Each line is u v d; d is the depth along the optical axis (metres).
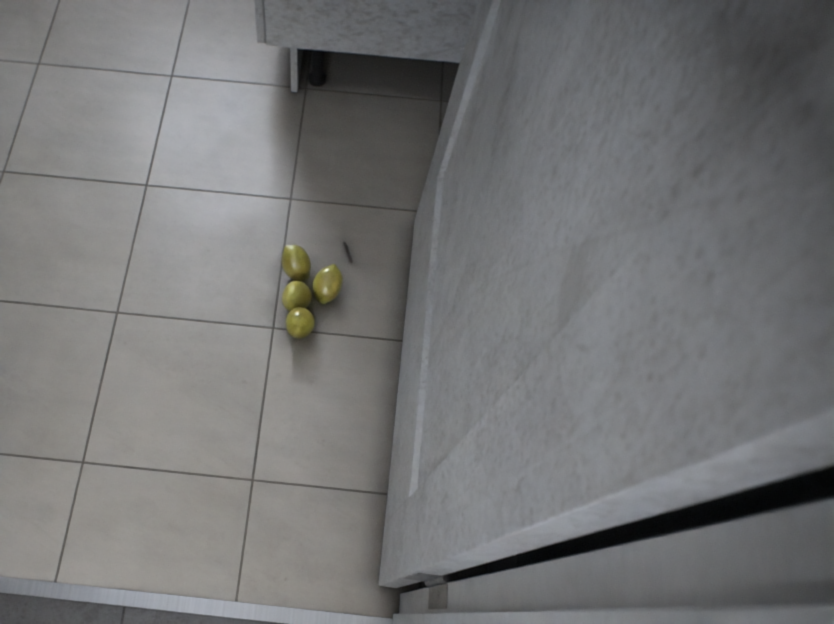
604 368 0.244
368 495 0.951
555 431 0.287
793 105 0.156
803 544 0.177
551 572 0.356
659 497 0.216
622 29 0.295
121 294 1.060
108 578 0.905
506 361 0.417
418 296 0.891
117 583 0.903
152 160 1.152
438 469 0.559
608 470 0.229
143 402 0.995
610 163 0.288
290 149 1.164
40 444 0.969
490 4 0.620
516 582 0.413
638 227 0.251
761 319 0.157
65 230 1.098
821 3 0.163
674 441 0.188
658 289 0.210
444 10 1.016
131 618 0.887
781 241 0.153
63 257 1.080
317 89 1.214
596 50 0.326
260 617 0.888
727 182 0.179
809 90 0.151
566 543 0.667
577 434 0.261
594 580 0.302
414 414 0.766
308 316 0.982
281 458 0.968
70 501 0.941
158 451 0.969
